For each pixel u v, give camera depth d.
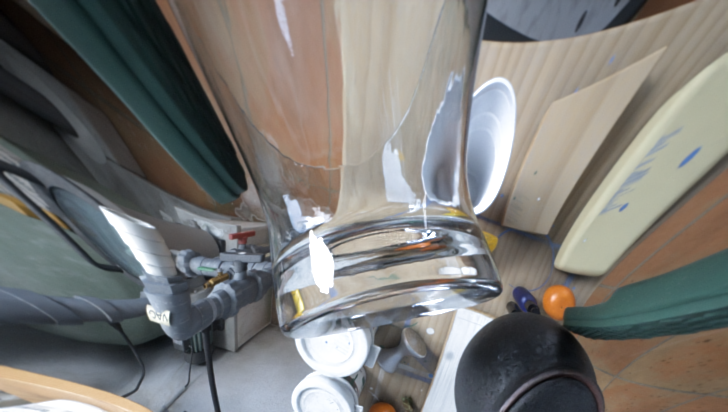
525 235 0.312
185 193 1.053
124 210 0.610
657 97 0.255
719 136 0.242
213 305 0.424
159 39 0.055
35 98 0.958
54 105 0.981
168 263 0.300
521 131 0.265
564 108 0.246
